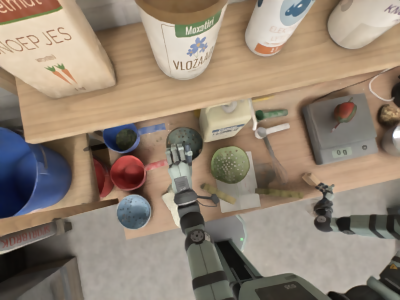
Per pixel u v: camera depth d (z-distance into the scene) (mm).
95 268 1671
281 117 847
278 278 549
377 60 384
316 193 825
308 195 824
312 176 778
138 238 1690
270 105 850
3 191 666
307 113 807
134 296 1656
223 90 378
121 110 375
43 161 558
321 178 829
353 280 1673
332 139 778
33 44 242
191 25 239
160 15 225
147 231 811
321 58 384
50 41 244
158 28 252
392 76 862
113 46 383
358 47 379
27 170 714
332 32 378
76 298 1563
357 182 828
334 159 784
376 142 841
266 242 1692
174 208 809
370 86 851
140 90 378
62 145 726
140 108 375
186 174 401
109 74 342
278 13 289
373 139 791
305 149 837
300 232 1699
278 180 820
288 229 1700
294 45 385
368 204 1718
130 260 1677
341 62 383
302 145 839
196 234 349
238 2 391
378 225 510
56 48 256
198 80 379
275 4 280
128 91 377
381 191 1727
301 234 1698
